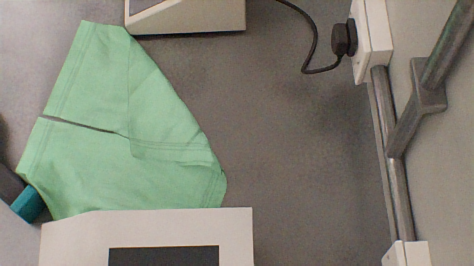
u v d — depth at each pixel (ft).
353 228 2.900
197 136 3.010
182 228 2.396
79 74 3.201
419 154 2.337
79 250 2.411
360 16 2.635
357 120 3.085
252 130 3.080
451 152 1.987
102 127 3.091
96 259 2.363
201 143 2.992
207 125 3.095
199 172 3.004
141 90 3.142
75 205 2.951
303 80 3.167
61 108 3.137
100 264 2.356
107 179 3.003
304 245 2.878
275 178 2.992
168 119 3.066
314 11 3.304
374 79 2.666
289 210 2.937
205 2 3.012
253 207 2.946
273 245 2.882
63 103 3.147
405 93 2.465
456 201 1.974
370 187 2.966
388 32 2.612
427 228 2.305
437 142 2.118
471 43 1.757
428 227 2.292
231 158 3.032
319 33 3.258
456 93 1.904
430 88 1.985
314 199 2.952
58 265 2.463
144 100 3.125
